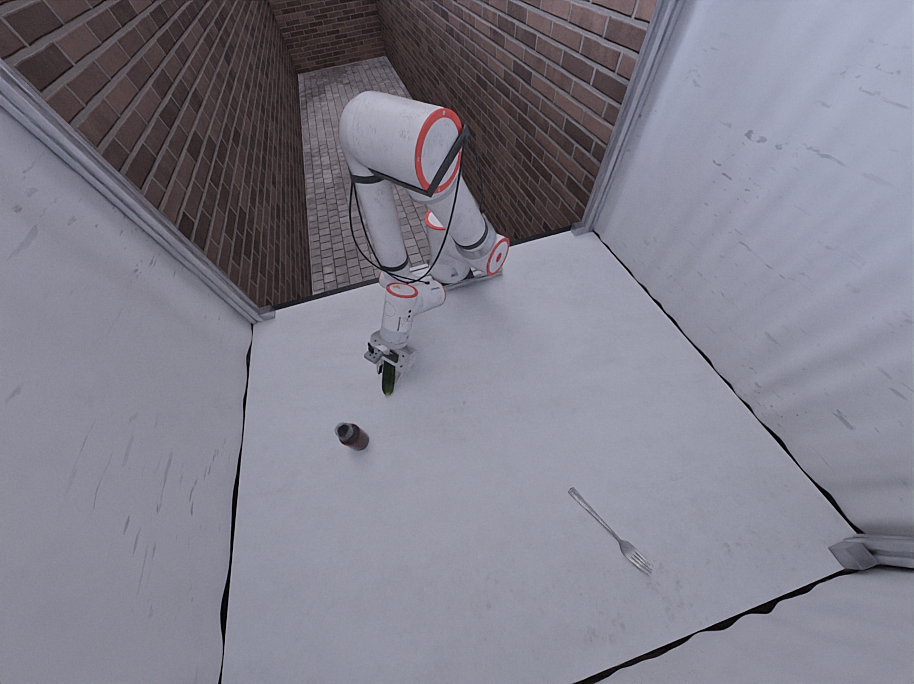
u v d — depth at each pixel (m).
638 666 0.533
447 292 1.056
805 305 0.596
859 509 0.607
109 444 0.513
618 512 0.668
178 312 0.751
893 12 0.411
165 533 0.560
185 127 1.244
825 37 0.477
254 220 1.629
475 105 2.072
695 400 0.786
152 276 0.699
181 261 0.791
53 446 0.440
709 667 0.471
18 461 0.401
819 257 0.556
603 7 0.909
